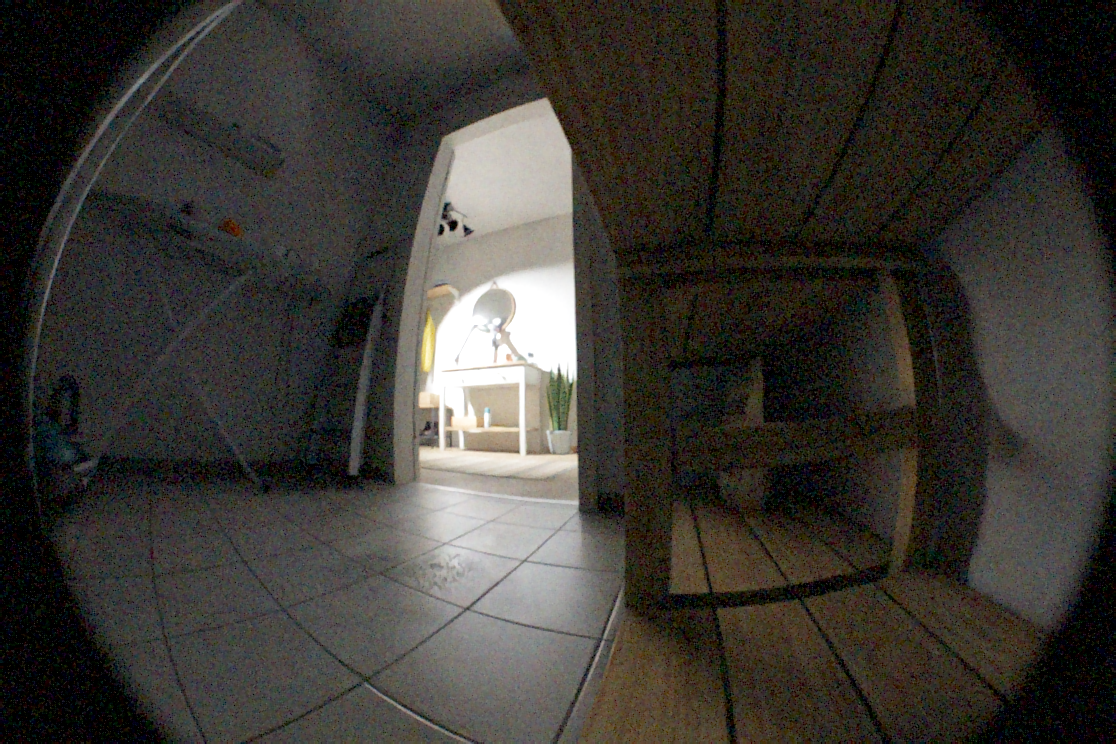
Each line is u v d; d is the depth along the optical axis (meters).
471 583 0.439
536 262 3.156
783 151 0.129
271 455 0.978
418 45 1.028
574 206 1.078
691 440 0.260
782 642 0.145
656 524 0.253
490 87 1.461
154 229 0.278
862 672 0.077
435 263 3.623
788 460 0.230
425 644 0.258
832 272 0.258
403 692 0.168
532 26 0.071
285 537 0.438
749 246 0.236
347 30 0.714
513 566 0.521
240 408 0.848
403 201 1.454
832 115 0.090
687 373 0.897
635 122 0.128
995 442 0.094
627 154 0.153
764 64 0.076
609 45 0.082
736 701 0.102
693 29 0.068
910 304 0.196
